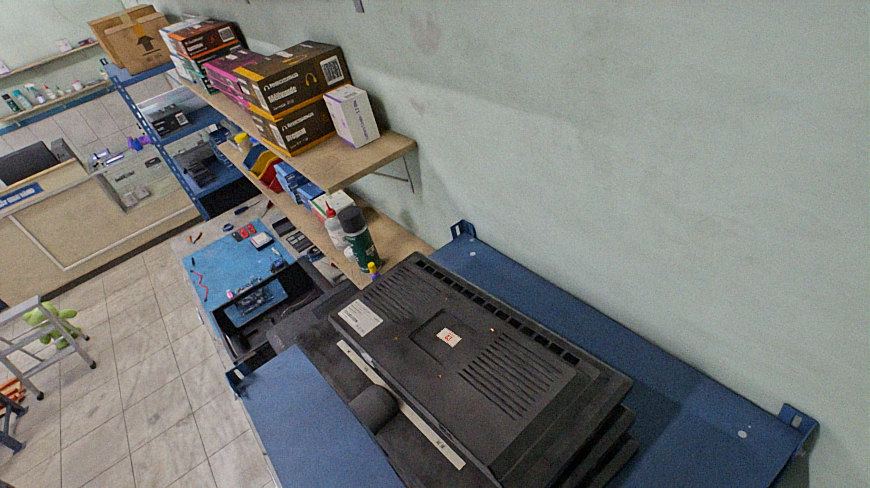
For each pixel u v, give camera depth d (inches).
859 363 19.05
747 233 20.04
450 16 28.22
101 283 170.07
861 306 17.77
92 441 112.98
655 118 20.66
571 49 22.33
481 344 24.32
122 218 171.46
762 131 17.30
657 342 28.98
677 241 23.40
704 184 20.45
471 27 27.24
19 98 180.07
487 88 29.09
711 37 16.98
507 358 23.63
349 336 27.24
